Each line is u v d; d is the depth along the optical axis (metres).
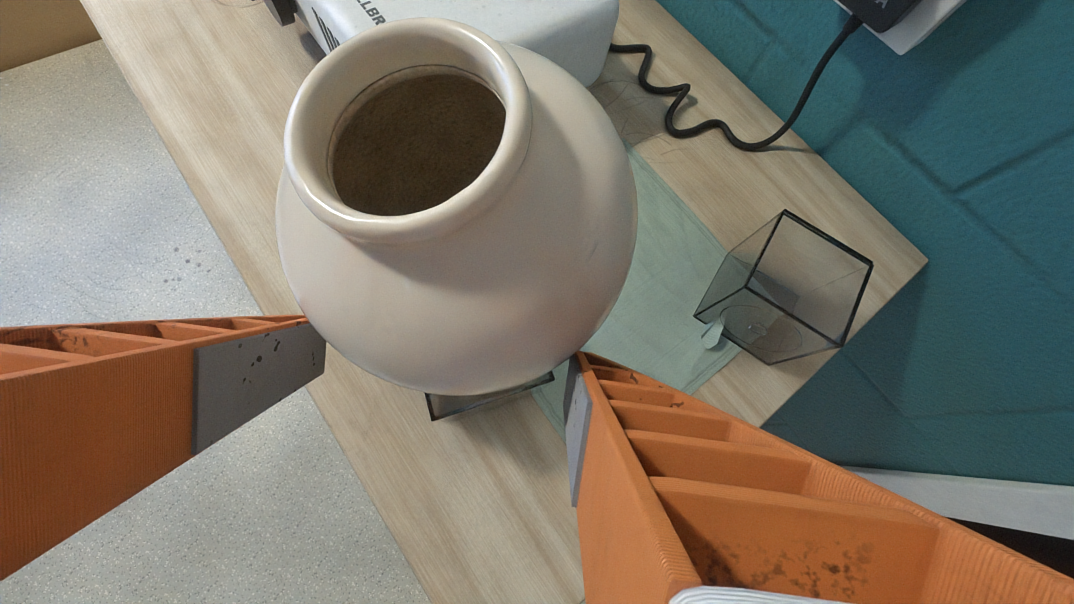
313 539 0.985
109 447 0.057
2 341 0.063
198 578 0.937
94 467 0.056
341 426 0.290
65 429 0.051
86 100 1.315
